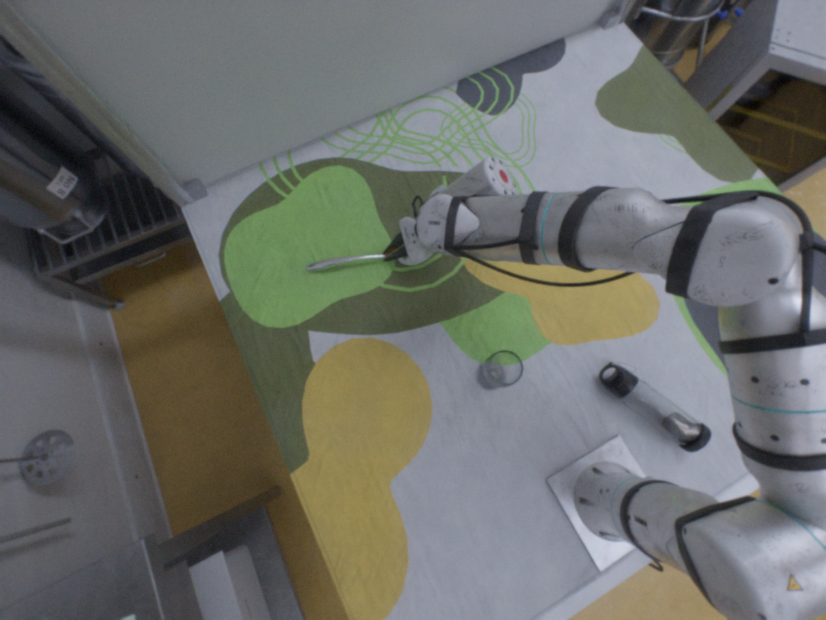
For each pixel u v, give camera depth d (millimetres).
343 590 771
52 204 1202
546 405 883
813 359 392
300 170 1061
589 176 1068
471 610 764
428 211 637
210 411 1642
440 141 1095
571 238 471
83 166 1266
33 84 945
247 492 1551
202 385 1673
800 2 1209
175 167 950
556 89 1157
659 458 853
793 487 428
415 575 780
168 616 687
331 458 843
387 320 938
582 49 1206
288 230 1006
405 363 907
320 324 932
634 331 938
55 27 616
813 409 401
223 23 726
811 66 1135
